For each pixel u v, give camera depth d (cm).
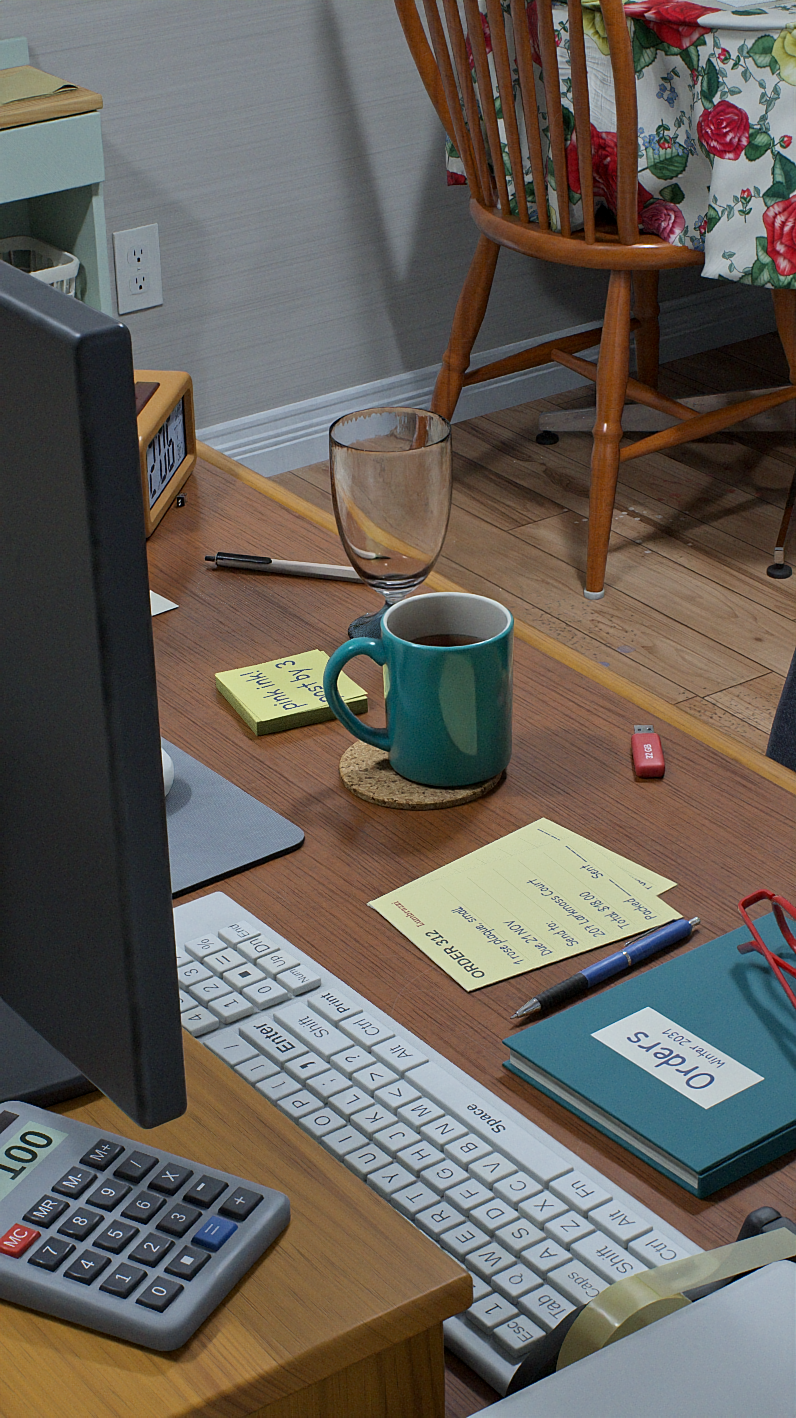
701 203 354.4
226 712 180.3
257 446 404.8
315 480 405.9
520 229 362.3
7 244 366.3
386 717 170.2
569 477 404.3
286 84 386.7
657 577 373.0
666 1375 104.9
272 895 159.9
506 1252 128.1
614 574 374.2
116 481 95.1
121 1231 114.9
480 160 368.0
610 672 183.9
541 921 156.3
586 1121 139.5
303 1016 145.8
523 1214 131.1
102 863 102.6
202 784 171.0
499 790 170.1
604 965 150.7
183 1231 115.1
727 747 174.3
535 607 365.8
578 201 356.8
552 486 401.5
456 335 386.0
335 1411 114.5
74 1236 114.8
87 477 94.6
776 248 338.0
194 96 378.9
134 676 98.5
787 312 374.5
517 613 364.3
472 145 376.3
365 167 399.4
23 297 95.8
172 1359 110.5
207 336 394.3
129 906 102.3
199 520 207.9
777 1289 109.1
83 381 93.0
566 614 363.7
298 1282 114.5
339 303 405.5
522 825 166.2
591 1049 142.5
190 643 189.4
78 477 95.0
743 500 395.1
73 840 104.2
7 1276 113.0
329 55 389.0
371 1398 115.5
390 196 403.8
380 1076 140.8
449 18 359.5
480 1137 136.7
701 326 446.9
